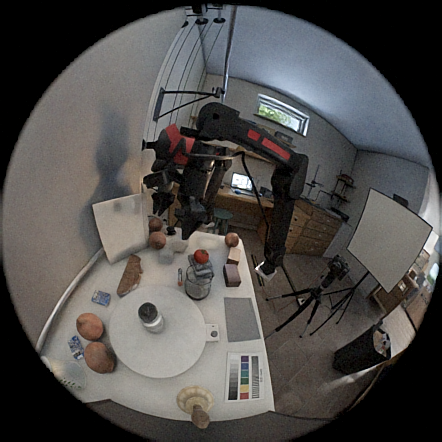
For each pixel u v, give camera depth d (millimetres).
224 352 229
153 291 302
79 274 221
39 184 71
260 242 2108
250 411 82
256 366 196
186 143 179
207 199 675
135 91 236
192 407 73
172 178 224
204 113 162
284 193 297
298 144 1653
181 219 227
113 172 338
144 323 171
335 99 694
